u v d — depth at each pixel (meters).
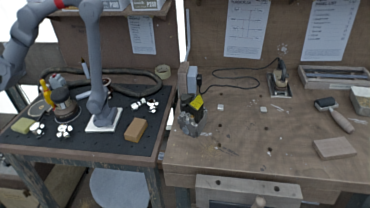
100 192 1.438
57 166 1.492
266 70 1.242
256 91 1.108
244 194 0.733
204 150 0.858
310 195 0.799
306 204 1.111
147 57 1.338
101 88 0.937
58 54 1.423
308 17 1.077
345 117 0.944
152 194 1.028
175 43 1.261
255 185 0.740
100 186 1.444
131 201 1.471
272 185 0.737
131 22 1.231
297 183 0.774
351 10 1.032
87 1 0.721
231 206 0.768
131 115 1.062
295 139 0.872
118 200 1.475
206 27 1.180
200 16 1.154
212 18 1.150
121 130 0.993
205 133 0.922
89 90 1.235
